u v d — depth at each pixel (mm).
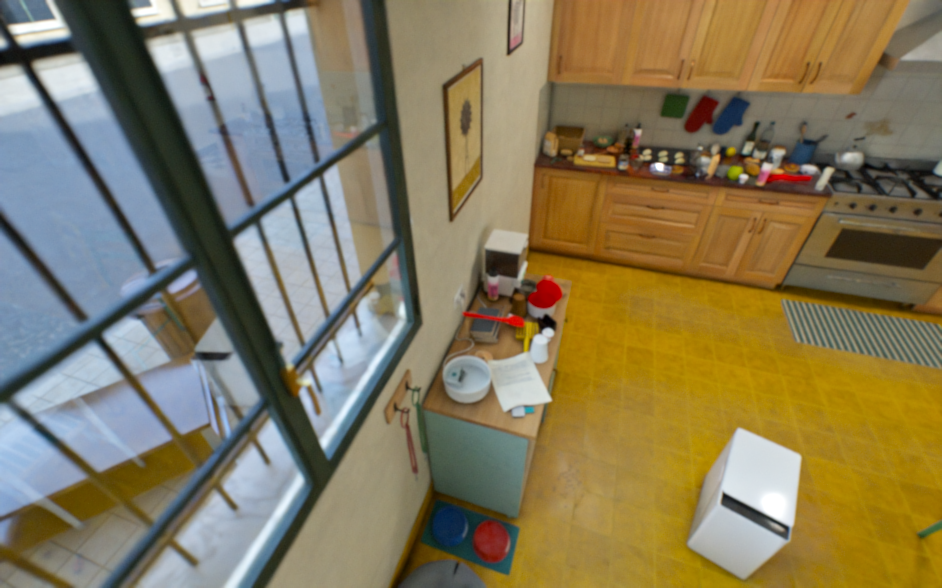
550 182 3604
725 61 2937
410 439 1656
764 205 3142
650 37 2996
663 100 3490
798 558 2034
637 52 3079
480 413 1795
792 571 1994
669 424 2612
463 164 1799
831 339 3093
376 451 1503
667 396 2771
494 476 2002
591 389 2839
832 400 2702
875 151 3234
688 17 2866
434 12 1299
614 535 2137
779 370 2900
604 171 3367
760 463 1920
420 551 2112
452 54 1492
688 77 3045
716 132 3462
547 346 2077
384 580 1852
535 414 1781
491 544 2117
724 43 2882
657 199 3378
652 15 2919
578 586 1973
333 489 1248
